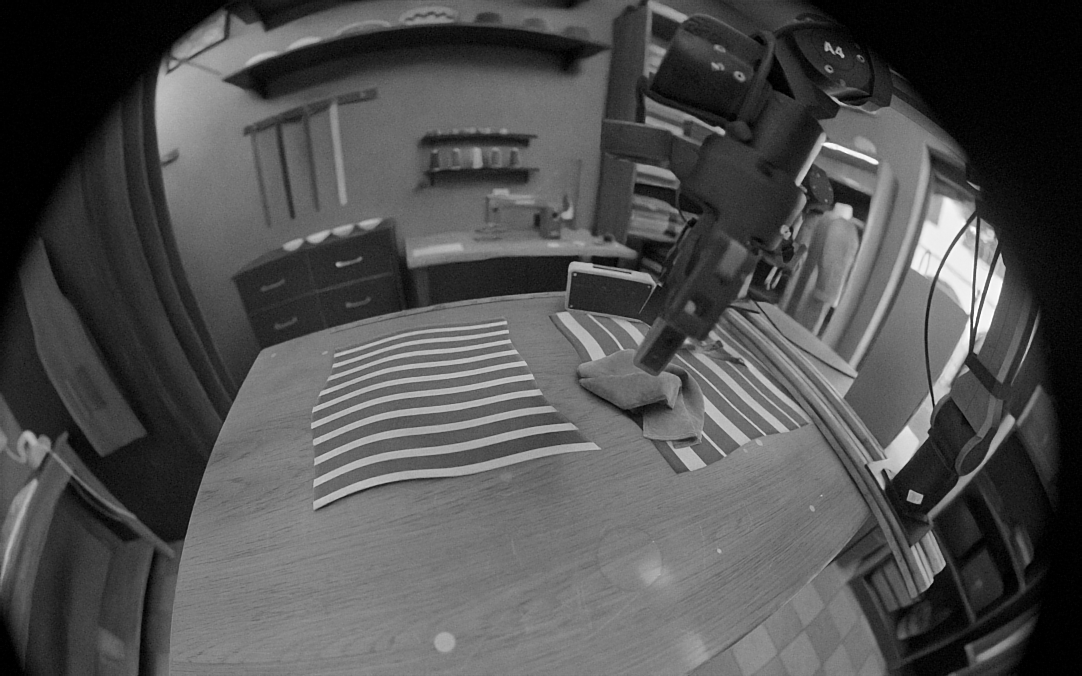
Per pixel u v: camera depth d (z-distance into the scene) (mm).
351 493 263
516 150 1196
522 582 220
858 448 288
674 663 179
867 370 340
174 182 576
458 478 278
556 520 254
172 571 918
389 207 1314
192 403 770
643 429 324
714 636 189
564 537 245
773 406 372
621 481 281
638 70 751
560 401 349
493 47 715
